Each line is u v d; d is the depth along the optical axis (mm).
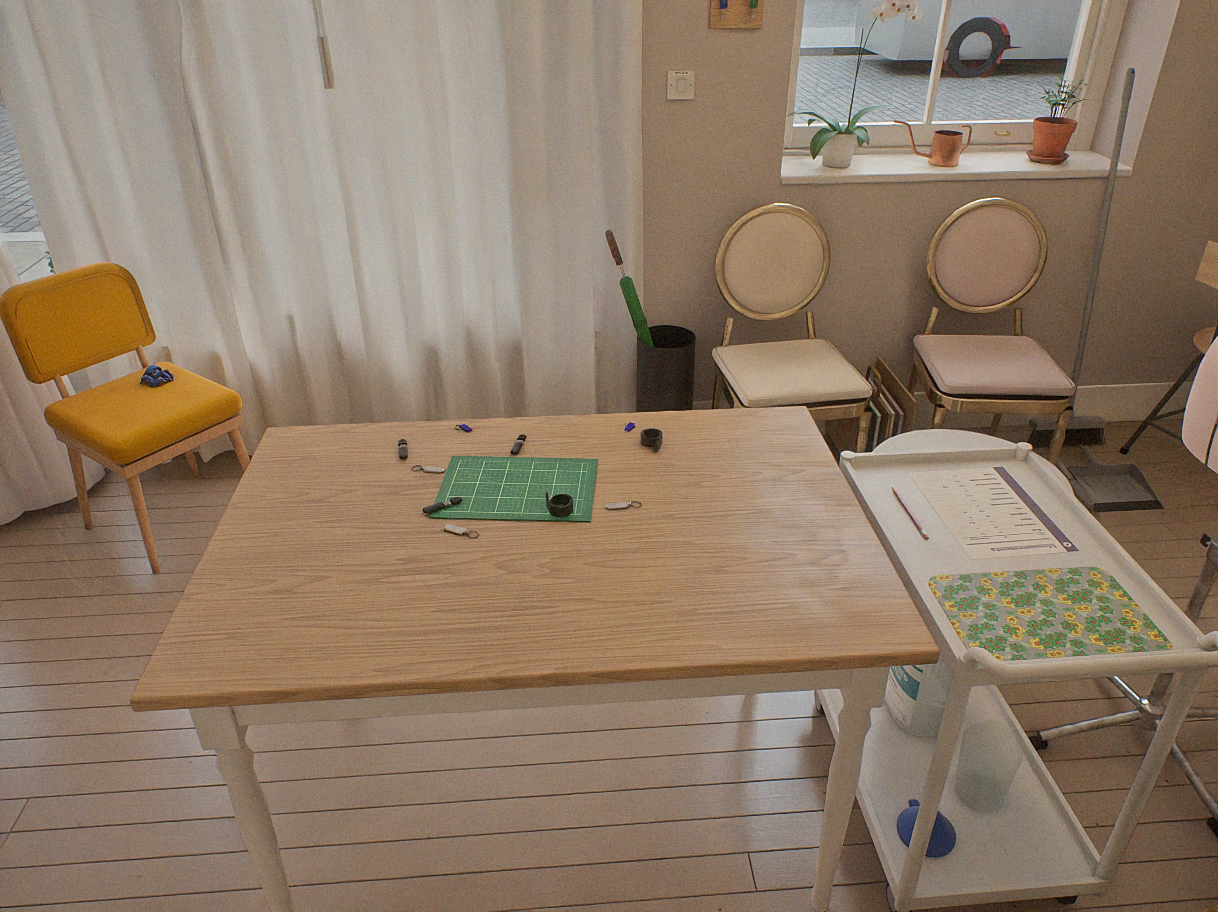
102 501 3085
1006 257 3007
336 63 2649
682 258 3078
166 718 2258
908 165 3070
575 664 1355
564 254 2955
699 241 3052
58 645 2482
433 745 2184
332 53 2631
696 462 1848
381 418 3239
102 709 2284
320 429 1967
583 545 1608
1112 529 2937
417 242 2980
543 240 2923
